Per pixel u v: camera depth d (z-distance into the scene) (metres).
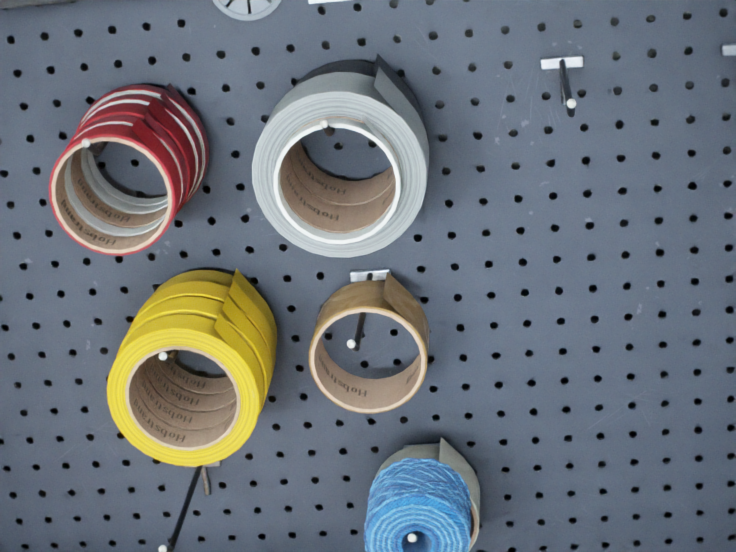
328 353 1.167
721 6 1.038
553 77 1.068
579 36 1.055
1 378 1.198
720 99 1.064
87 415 1.205
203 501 1.229
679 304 1.129
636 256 1.116
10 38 1.118
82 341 1.179
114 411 1.062
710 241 1.107
